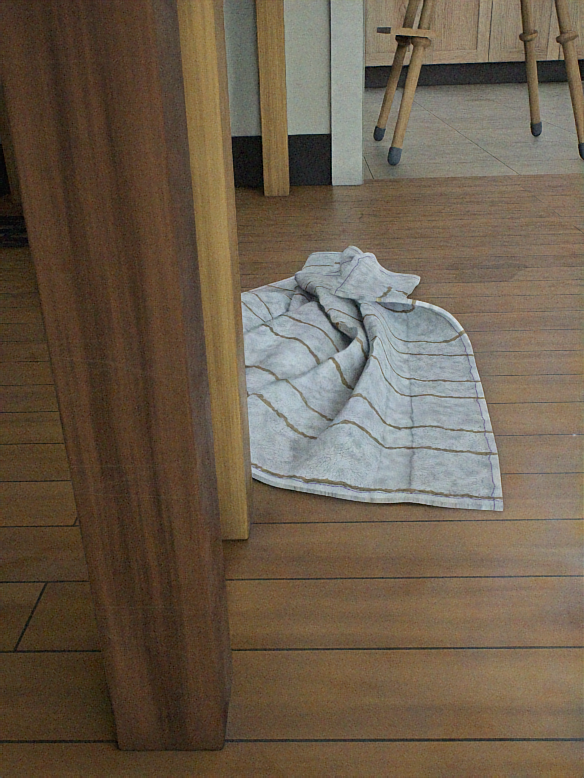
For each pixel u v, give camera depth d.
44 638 0.416
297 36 1.472
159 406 0.273
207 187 0.396
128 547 0.300
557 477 0.546
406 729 0.355
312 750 0.346
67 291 0.256
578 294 0.906
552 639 0.403
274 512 0.517
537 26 3.826
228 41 1.478
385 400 0.636
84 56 0.225
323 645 0.405
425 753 0.343
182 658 0.324
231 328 0.429
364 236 1.188
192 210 0.285
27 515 0.524
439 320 0.777
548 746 0.344
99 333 0.262
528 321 0.830
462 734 0.351
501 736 0.350
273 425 0.602
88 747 0.351
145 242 0.248
